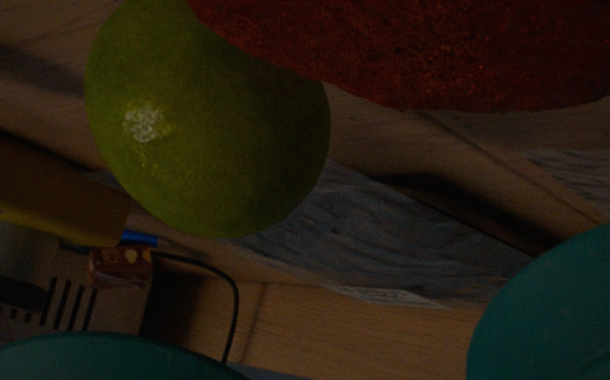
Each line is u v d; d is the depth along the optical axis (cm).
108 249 76.6
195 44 23.5
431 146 37.3
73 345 6.9
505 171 38.3
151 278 94.9
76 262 88.8
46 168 54.9
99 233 58.1
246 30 14.3
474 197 43.4
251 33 14.4
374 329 79.7
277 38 14.4
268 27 13.9
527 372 6.2
